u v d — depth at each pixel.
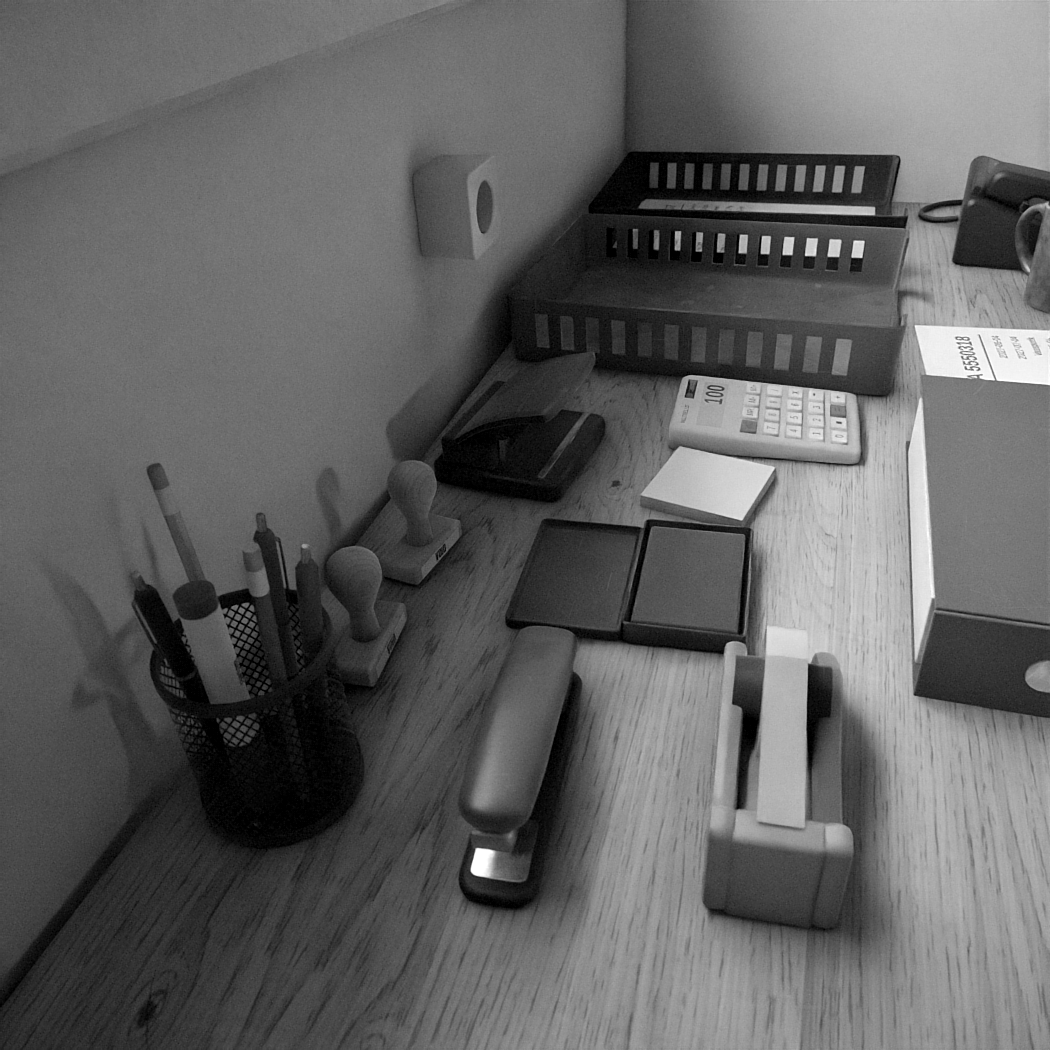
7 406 0.367
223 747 0.408
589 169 1.160
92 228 0.397
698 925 0.405
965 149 1.209
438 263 0.752
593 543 0.633
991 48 1.139
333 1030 0.376
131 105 0.384
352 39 0.545
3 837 0.394
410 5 0.607
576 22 1.026
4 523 0.373
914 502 0.623
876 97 1.206
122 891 0.434
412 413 0.742
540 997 0.382
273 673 0.397
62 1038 0.379
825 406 0.751
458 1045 0.368
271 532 0.430
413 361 0.730
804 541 0.627
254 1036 0.376
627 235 1.033
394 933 0.409
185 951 0.407
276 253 0.531
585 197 1.159
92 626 0.429
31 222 0.367
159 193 0.433
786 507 0.661
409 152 0.676
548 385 0.683
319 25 0.510
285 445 0.567
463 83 0.752
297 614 0.608
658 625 0.546
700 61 1.243
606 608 0.576
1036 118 1.166
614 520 0.659
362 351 0.647
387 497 0.717
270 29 0.469
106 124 0.373
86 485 0.413
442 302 0.770
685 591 0.569
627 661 0.541
